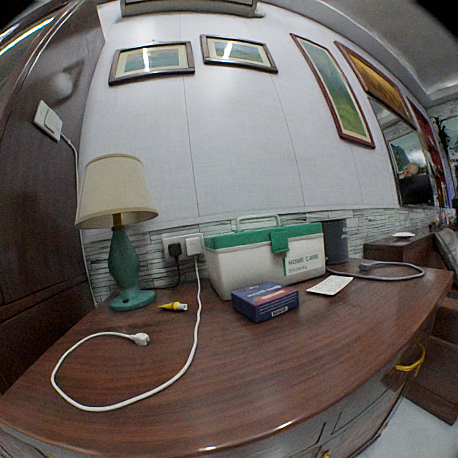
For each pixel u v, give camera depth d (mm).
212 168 548
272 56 560
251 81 550
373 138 745
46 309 253
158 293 467
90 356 180
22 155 181
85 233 468
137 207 329
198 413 107
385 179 779
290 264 377
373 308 203
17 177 180
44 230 281
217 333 234
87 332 249
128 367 166
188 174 532
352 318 198
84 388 120
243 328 238
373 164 743
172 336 237
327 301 267
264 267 363
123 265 363
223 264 343
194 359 181
